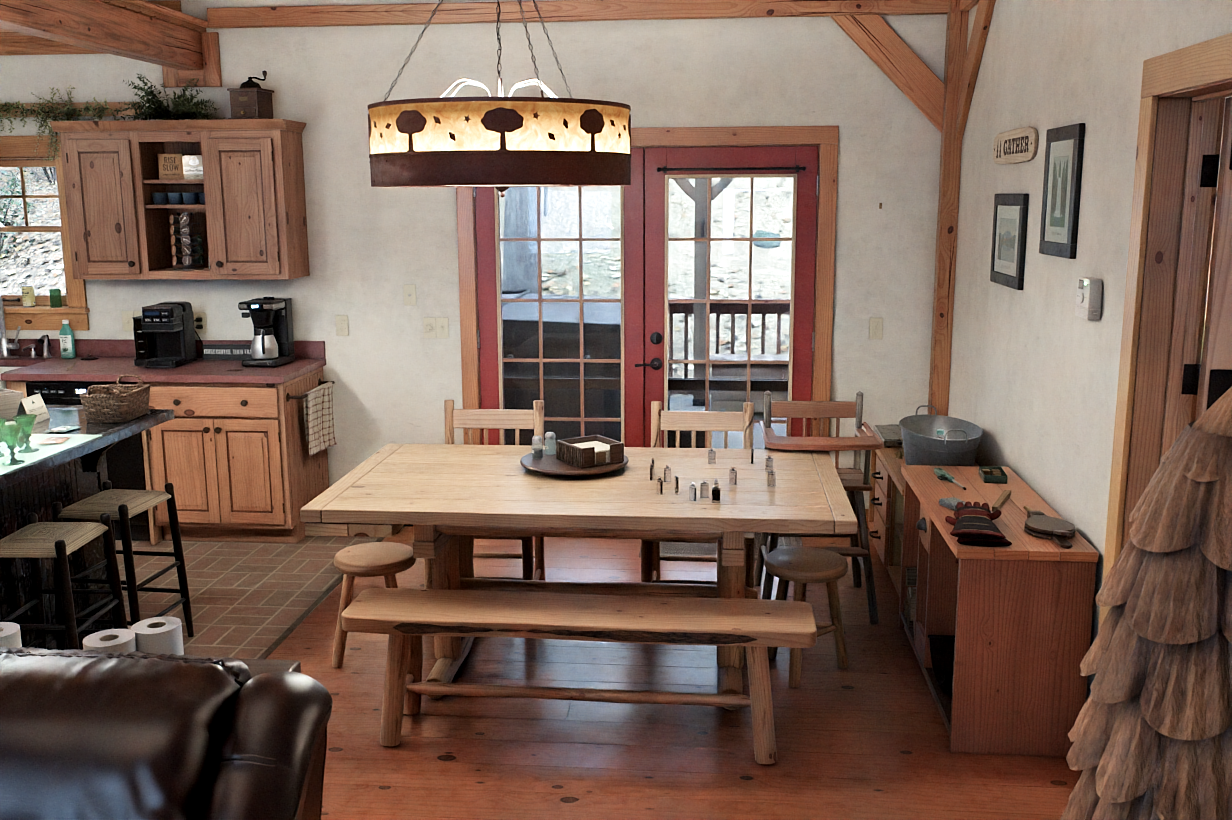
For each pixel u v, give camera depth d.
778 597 4.432
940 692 4.030
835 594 4.347
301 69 6.097
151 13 5.518
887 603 5.121
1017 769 3.640
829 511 3.822
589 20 5.878
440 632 3.699
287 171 5.962
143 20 5.485
